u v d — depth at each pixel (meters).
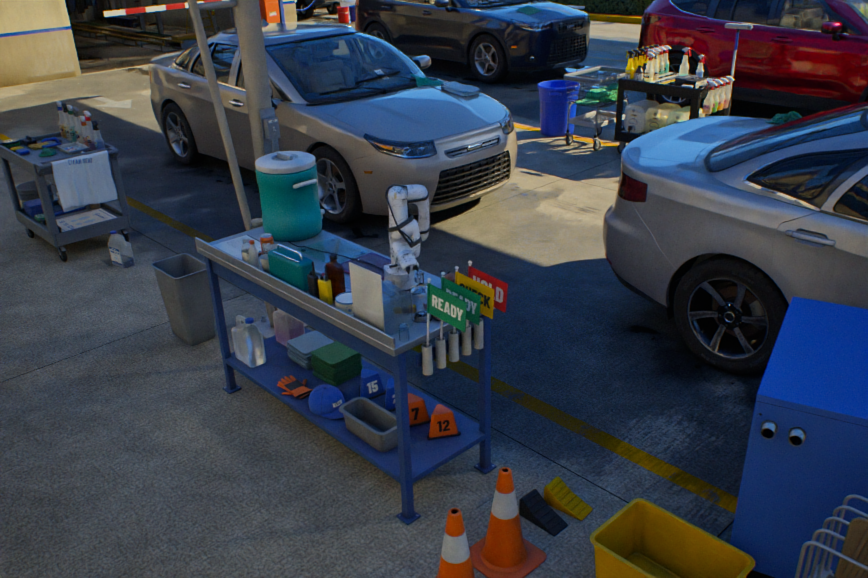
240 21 4.396
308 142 6.870
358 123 6.565
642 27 10.367
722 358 4.532
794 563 2.951
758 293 4.238
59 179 6.060
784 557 2.962
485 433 3.734
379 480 3.799
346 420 3.762
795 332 3.128
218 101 4.452
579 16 12.151
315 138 6.764
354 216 6.845
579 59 12.448
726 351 4.535
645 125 8.284
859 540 2.333
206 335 5.104
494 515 3.177
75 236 6.365
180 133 8.739
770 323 4.243
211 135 8.227
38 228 6.468
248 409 4.392
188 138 8.550
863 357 2.940
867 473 2.668
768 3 10.549
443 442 3.686
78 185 6.175
